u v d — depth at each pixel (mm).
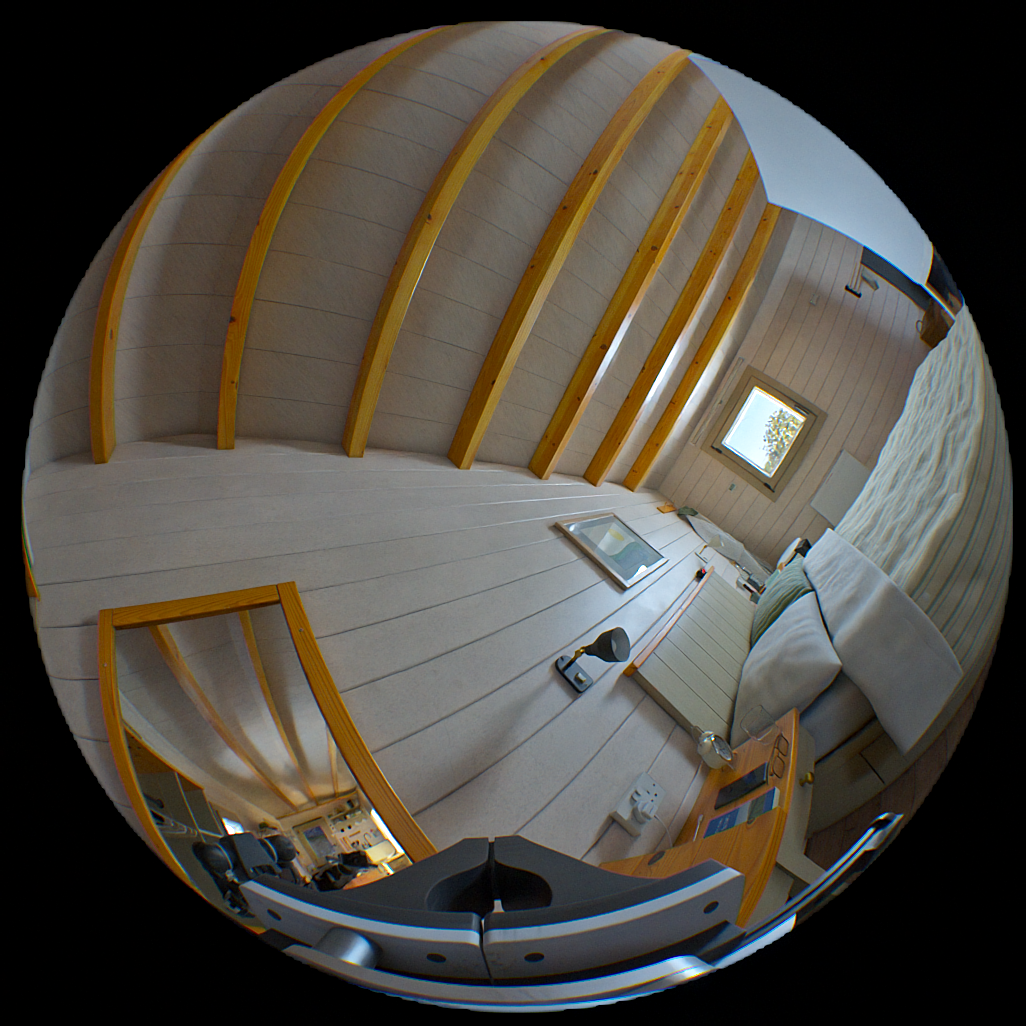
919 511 510
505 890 53
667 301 1757
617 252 1380
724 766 640
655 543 1979
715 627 1332
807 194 668
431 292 1142
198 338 728
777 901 101
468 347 1392
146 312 482
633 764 664
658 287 1651
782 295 2080
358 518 1020
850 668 506
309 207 675
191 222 403
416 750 529
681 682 936
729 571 2222
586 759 644
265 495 890
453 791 488
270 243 688
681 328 1806
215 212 454
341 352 1113
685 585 1664
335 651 625
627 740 726
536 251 1201
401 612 802
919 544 453
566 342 1631
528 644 898
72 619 213
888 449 1006
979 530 207
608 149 856
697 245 1540
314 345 1034
